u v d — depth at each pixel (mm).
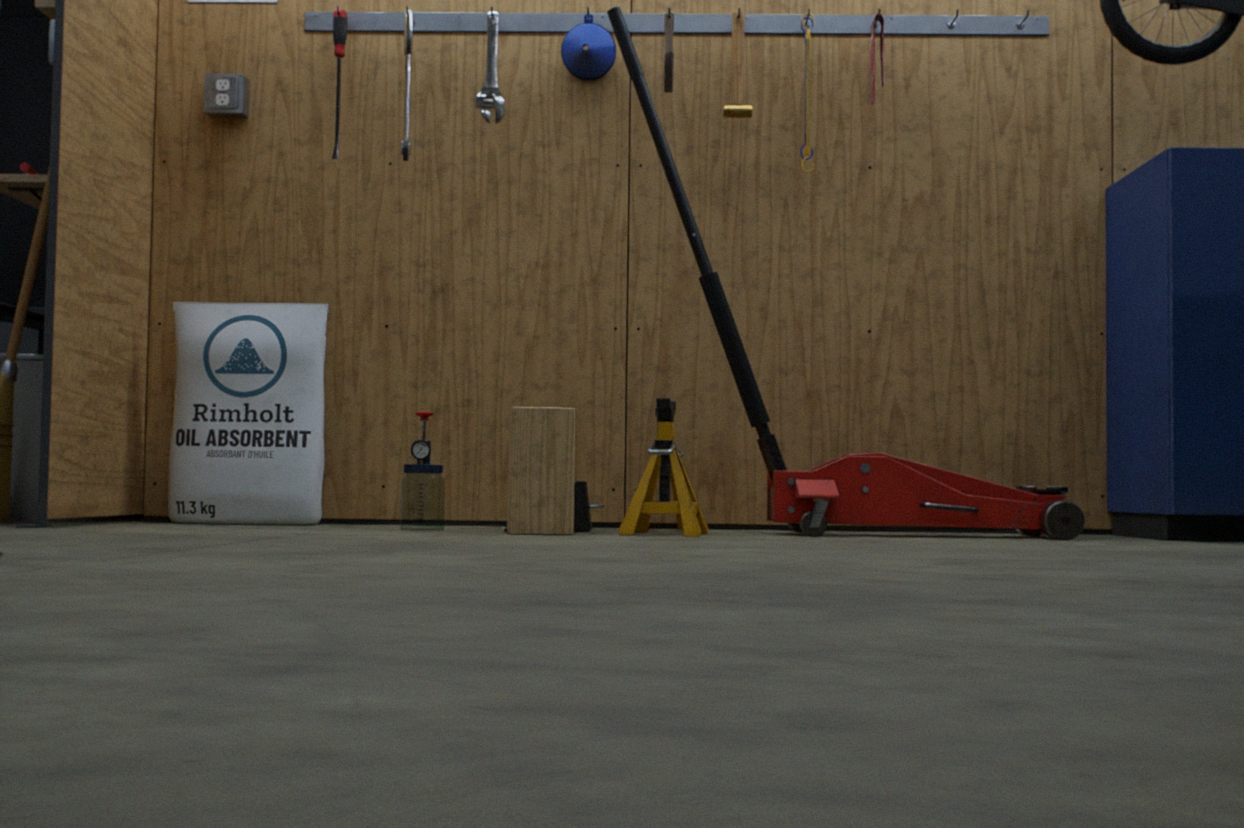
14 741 563
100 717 623
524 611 1176
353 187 3645
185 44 3674
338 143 3595
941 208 3608
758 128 3629
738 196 3621
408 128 3594
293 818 440
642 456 3593
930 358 3589
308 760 532
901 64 3629
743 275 3611
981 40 3628
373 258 3634
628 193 3640
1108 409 3553
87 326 3250
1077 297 3589
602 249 3622
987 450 3574
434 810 453
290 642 925
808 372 3594
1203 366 3126
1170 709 687
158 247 3648
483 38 3657
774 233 3614
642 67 3644
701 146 3630
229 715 632
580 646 924
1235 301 3131
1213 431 3118
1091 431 3571
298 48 3667
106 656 839
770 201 3619
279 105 3660
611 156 3634
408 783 494
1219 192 3144
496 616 1128
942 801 476
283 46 3668
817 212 3615
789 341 3600
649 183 3628
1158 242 3215
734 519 3580
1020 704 696
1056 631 1066
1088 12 3626
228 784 488
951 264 3600
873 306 3599
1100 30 3622
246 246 3643
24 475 3463
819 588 1497
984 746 580
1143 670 837
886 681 774
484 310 3621
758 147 3627
